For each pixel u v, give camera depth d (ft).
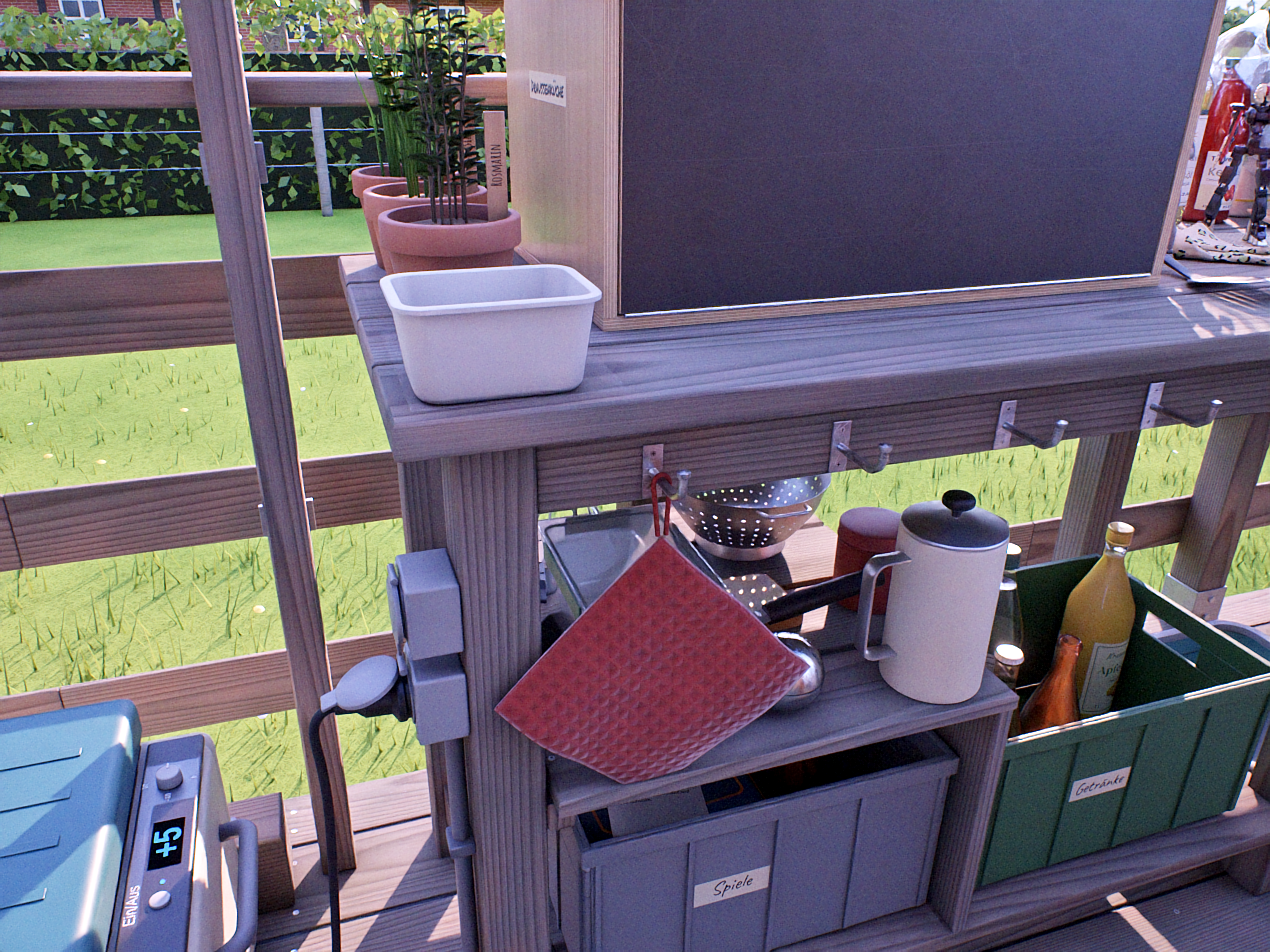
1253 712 3.789
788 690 2.646
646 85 2.399
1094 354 2.545
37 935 2.472
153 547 3.996
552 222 2.991
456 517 2.238
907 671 3.010
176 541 4.017
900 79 2.615
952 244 2.883
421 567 2.375
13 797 2.910
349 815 4.219
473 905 2.847
